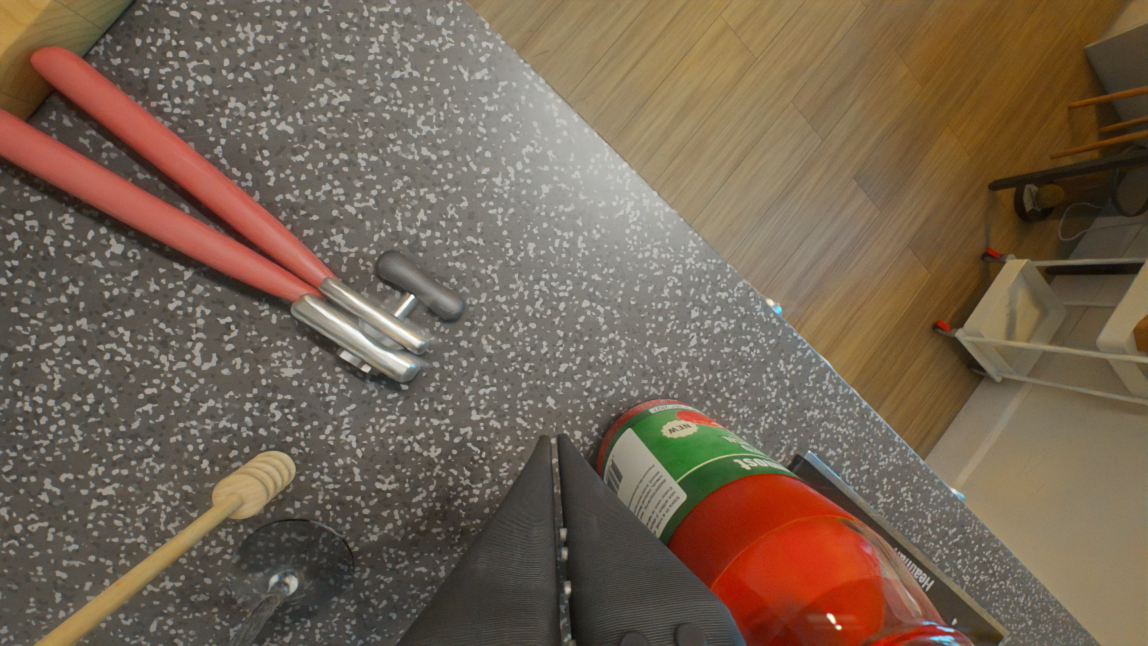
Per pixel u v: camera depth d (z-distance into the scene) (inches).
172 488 6.69
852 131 49.34
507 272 7.54
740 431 9.08
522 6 39.40
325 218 6.77
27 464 6.19
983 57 52.65
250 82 6.31
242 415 6.81
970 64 52.29
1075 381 50.61
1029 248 58.34
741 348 8.84
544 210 7.57
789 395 9.27
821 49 47.16
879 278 52.73
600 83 41.91
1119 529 39.81
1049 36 54.86
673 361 8.51
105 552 6.57
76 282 6.09
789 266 49.44
